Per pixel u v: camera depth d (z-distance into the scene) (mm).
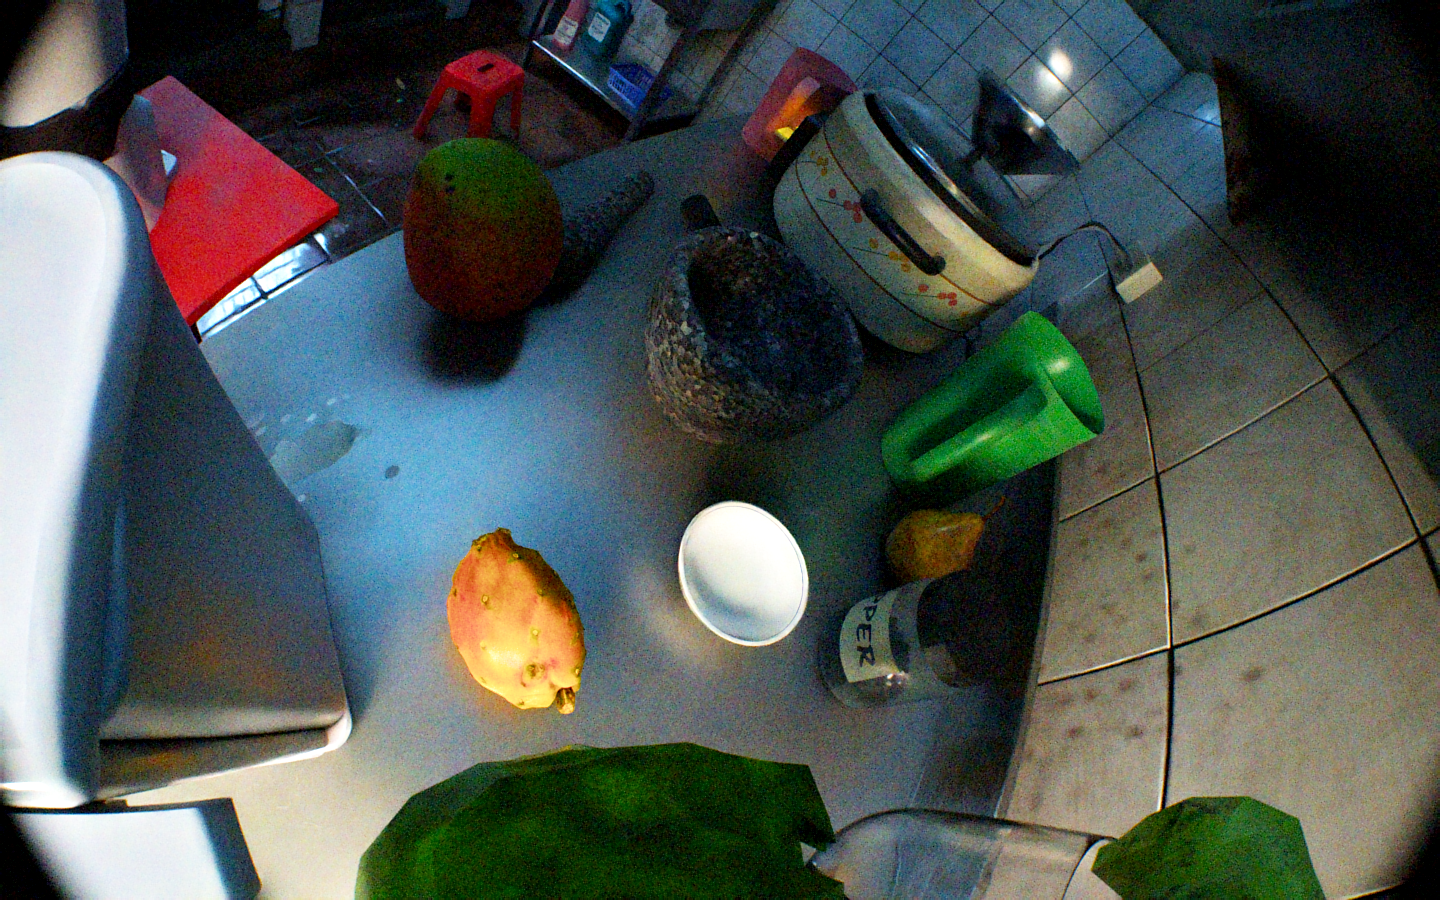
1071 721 326
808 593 411
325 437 276
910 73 1681
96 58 125
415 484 297
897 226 446
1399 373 207
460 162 257
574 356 399
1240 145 460
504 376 361
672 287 336
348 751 211
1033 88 1498
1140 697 289
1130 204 934
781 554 393
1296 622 212
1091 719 312
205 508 87
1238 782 182
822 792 336
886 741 383
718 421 362
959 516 427
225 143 319
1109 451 520
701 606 349
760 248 413
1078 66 1367
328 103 1289
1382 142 177
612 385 406
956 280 501
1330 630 185
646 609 340
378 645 246
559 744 273
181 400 78
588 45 1910
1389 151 174
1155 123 1133
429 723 242
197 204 288
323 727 197
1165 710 264
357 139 1299
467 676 265
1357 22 117
